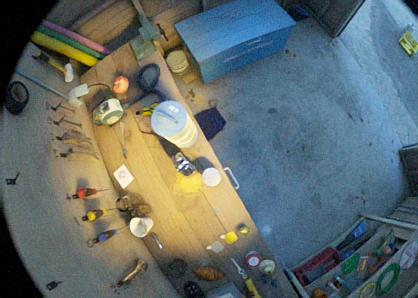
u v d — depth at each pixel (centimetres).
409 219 145.6
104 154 99.7
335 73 195.0
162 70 103.7
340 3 151.1
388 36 204.8
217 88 191.7
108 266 59.3
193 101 190.5
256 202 183.3
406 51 202.5
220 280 94.8
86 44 103.2
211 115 184.1
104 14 101.4
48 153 55.5
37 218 38.0
